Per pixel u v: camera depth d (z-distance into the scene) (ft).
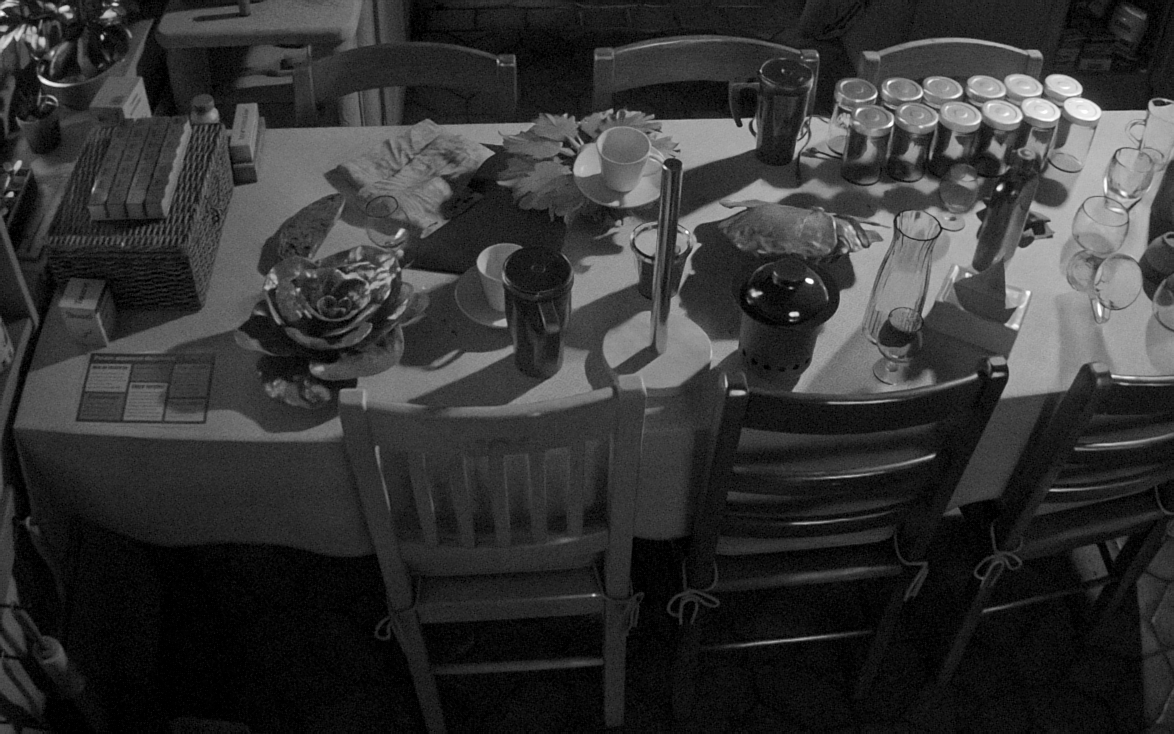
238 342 4.469
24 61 5.723
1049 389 4.953
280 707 5.512
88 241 4.532
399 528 4.754
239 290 4.990
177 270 4.798
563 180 5.533
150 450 4.211
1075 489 5.126
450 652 6.071
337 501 4.530
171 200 4.831
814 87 6.772
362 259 4.986
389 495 4.327
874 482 4.632
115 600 5.127
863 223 5.571
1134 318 5.413
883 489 5.158
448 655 6.050
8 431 4.111
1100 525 5.534
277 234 5.355
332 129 6.137
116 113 5.385
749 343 4.788
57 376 4.337
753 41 6.697
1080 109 6.306
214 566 6.275
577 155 5.677
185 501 4.450
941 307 5.147
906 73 6.926
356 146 6.031
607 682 5.493
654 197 5.361
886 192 6.119
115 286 4.655
